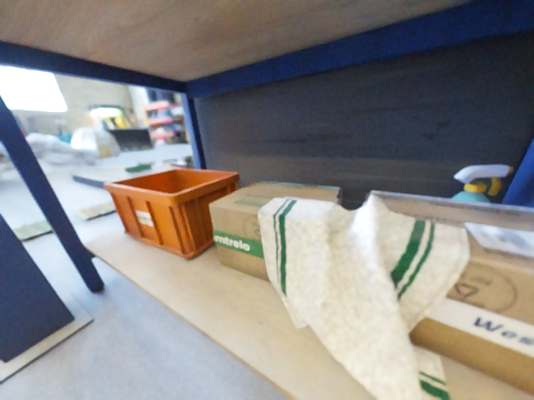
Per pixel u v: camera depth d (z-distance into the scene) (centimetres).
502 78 45.3
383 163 64.5
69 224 60.7
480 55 45.7
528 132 46.2
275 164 86.7
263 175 92.6
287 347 31.8
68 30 42.5
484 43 44.7
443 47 45.4
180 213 50.6
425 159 58.3
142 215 60.3
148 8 36.6
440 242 25.3
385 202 41.4
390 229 29.6
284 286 38.3
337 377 27.7
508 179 50.8
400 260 26.9
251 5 37.3
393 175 64.3
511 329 23.2
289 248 36.5
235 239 45.1
